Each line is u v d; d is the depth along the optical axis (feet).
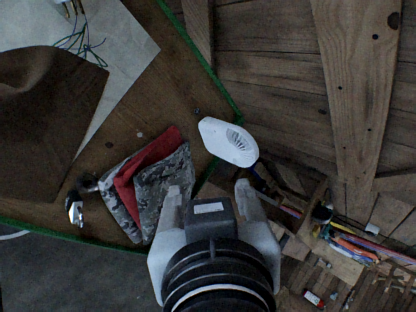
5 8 0.661
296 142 2.634
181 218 0.754
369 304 11.142
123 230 1.374
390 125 1.440
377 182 2.135
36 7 0.729
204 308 0.299
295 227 3.157
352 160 2.049
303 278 13.566
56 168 0.979
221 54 1.920
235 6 1.342
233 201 2.586
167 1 1.659
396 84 1.137
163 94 1.266
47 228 1.031
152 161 1.262
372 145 1.651
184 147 1.428
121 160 1.215
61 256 3.709
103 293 4.657
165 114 1.321
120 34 0.990
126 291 5.150
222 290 0.449
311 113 1.917
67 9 0.783
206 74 1.437
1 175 0.822
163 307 0.352
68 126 0.962
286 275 14.151
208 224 0.414
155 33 1.108
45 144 0.915
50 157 0.946
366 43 0.977
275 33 1.360
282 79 1.740
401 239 3.780
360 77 1.176
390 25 0.831
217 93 1.563
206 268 0.355
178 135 1.399
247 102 2.464
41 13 0.749
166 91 1.273
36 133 0.876
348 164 2.168
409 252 4.196
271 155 3.953
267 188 5.179
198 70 1.382
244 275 0.346
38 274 3.478
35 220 0.978
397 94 1.189
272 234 0.475
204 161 1.703
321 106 1.745
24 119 0.828
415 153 1.506
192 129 1.511
